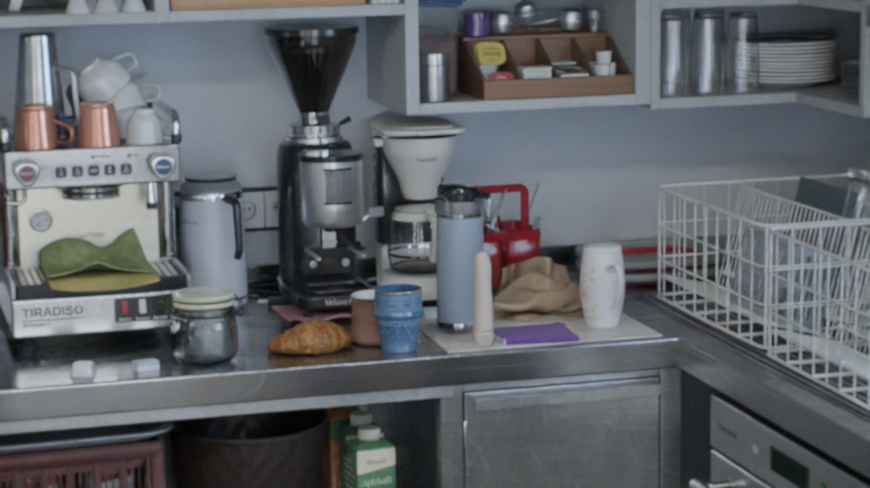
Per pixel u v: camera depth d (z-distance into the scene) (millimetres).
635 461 3597
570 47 3987
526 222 4043
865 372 3102
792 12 4257
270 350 3476
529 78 3841
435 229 3796
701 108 4247
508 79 3828
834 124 4332
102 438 3388
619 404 3571
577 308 3733
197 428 3703
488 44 3901
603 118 4193
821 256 3397
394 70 3839
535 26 4115
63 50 3885
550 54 3978
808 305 3405
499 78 3844
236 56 3974
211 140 3987
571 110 4172
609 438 3576
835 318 3462
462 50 3932
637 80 3879
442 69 3787
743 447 3370
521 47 3960
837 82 4143
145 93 3939
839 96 3890
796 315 3471
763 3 3922
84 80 3629
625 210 4238
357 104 4053
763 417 3334
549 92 3847
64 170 3497
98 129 3520
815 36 4127
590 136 4192
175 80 3950
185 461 3530
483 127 4129
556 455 3555
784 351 3406
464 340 3538
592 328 3616
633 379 3571
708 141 4263
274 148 4023
